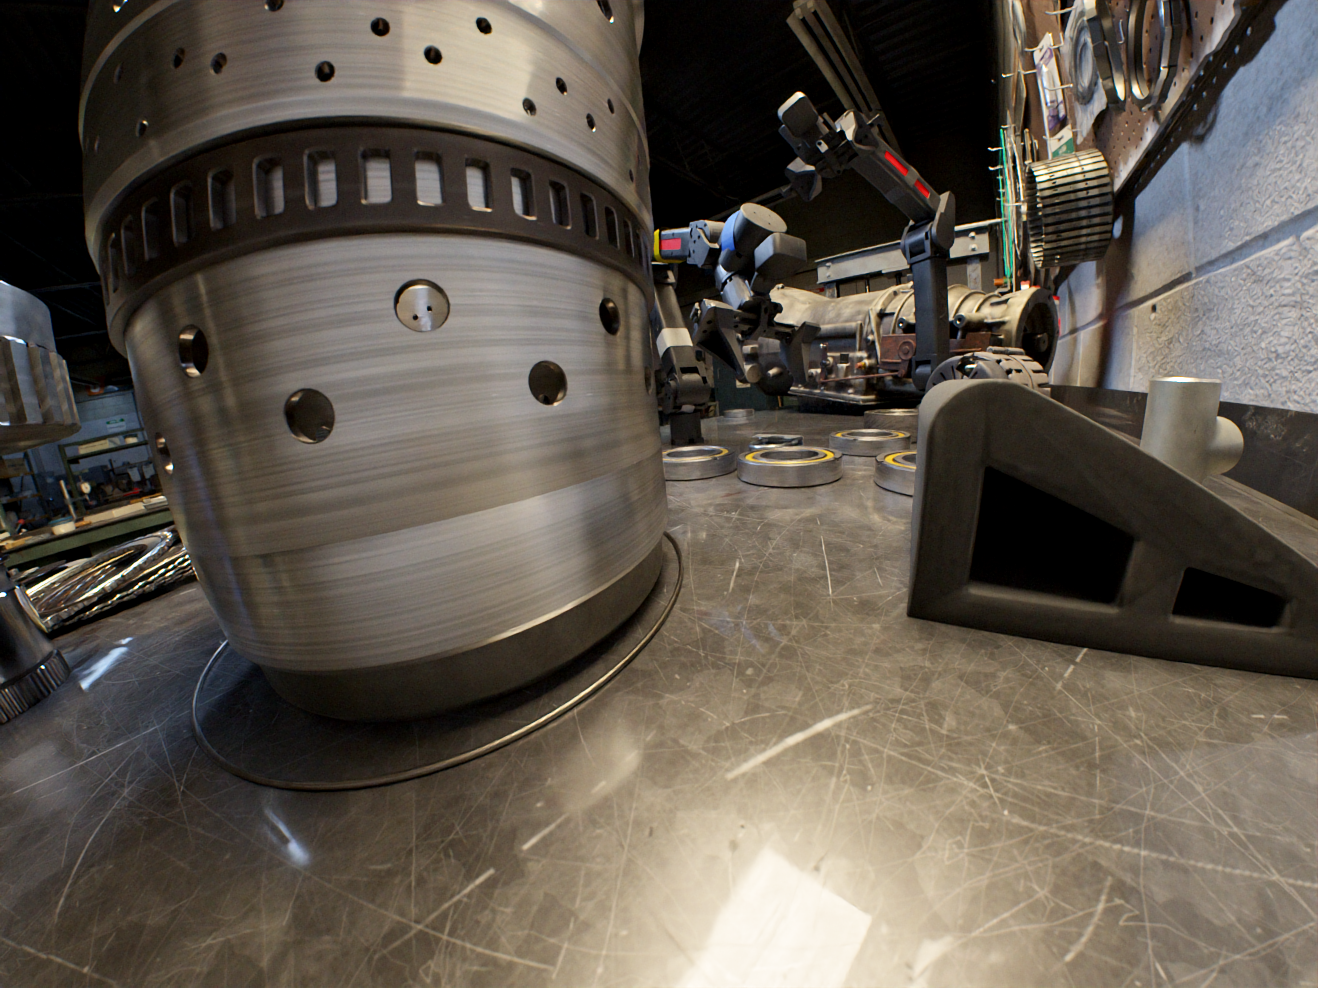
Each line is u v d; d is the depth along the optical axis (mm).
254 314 59
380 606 82
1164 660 74
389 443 77
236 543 70
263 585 74
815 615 140
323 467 71
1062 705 75
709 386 638
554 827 70
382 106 54
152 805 55
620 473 127
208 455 64
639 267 128
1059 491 92
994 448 103
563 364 102
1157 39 152
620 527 129
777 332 428
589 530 116
